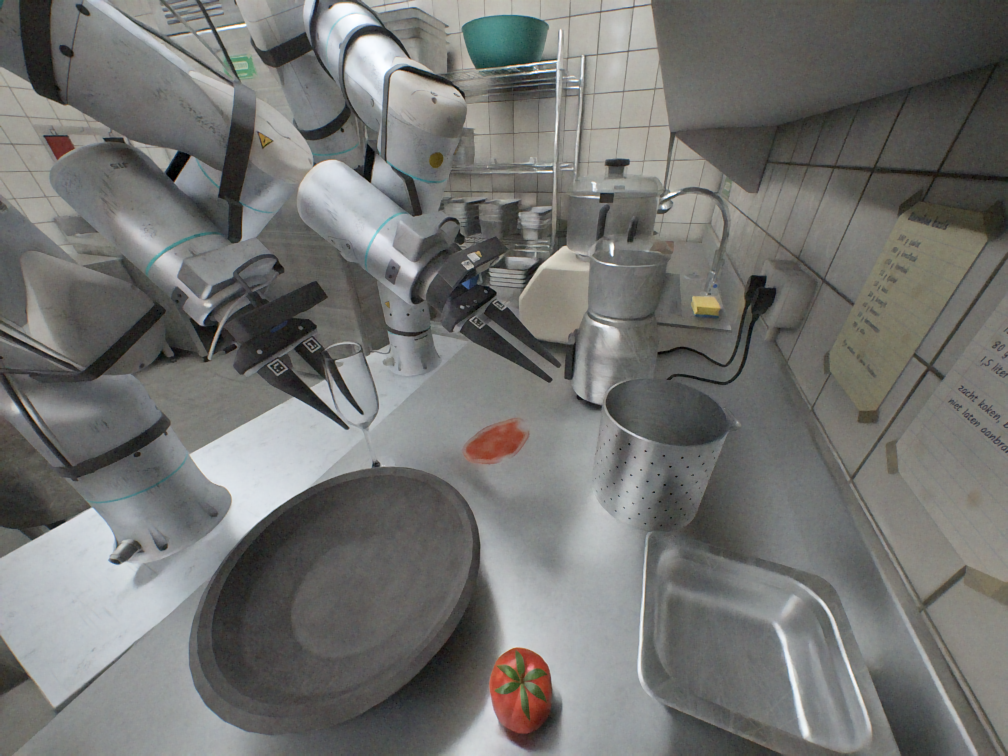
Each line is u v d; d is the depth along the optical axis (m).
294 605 0.385
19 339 0.365
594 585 0.424
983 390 0.284
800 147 0.799
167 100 0.376
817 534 0.437
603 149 1.995
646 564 0.377
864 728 0.271
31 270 0.367
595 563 0.447
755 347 0.790
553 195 1.752
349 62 0.483
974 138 0.341
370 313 2.289
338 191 0.452
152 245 0.409
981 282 0.305
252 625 0.353
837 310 0.520
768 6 0.182
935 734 0.258
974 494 0.276
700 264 1.655
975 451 0.282
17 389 0.416
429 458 0.611
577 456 0.608
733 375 0.820
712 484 0.551
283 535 0.424
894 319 0.398
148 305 0.468
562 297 0.876
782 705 0.328
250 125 0.417
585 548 0.464
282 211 1.971
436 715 0.328
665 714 0.326
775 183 0.933
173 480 0.571
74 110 2.589
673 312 1.417
